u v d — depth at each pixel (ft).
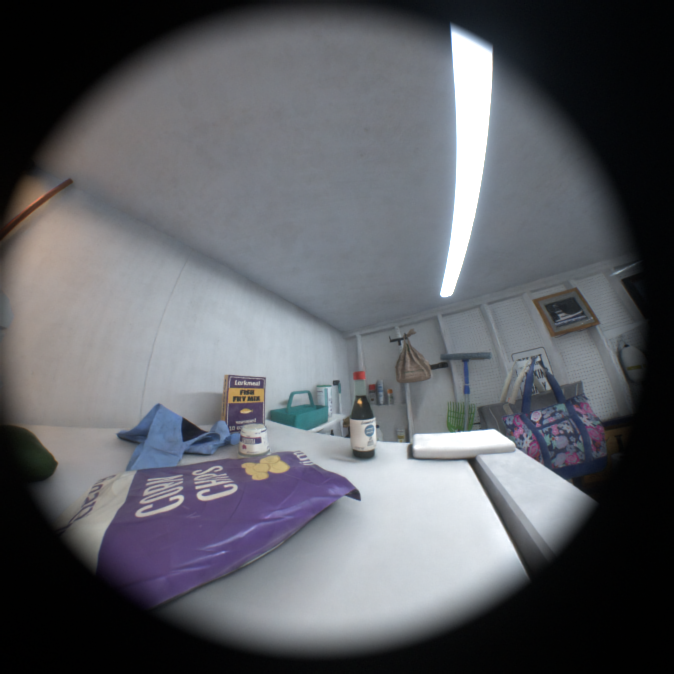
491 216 1.143
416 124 0.600
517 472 0.258
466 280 2.441
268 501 0.293
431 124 0.571
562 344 1.513
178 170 0.809
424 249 1.873
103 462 0.317
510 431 1.329
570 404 0.833
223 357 1.855
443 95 0.375
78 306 0.625
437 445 0.640
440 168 0.867
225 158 0.839
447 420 2.662
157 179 0.806
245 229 1.591
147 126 0.422
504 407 1.670
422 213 1.357
